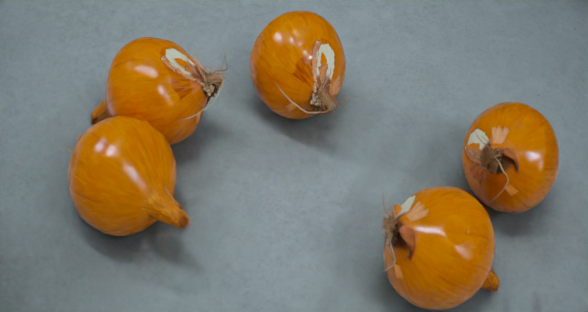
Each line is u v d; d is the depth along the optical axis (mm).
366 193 544
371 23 663
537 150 490
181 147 554
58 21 628
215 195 530
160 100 502
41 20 627
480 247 440
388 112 596
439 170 564
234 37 634
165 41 524
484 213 457
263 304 479
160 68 504
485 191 510
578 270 517
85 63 599
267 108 586
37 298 464
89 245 493
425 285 440
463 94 618
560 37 681
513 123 499
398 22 667
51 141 545
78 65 597
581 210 552
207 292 481
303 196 536
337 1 677
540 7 707
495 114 511
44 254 485
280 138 568
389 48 644
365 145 572
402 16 673
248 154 556
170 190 473
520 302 497
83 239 496
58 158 536
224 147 558
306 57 532
